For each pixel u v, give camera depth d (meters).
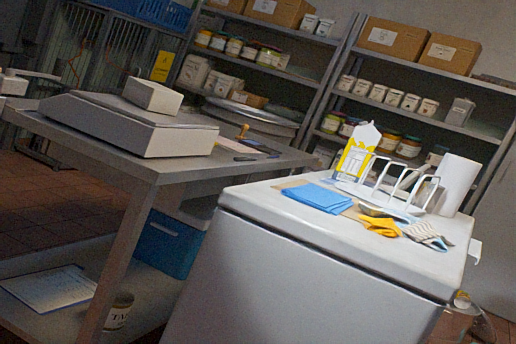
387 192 1.779
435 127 3.730
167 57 3.822
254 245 1.202
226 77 3.913
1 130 1.442
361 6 3.883
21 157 3.504
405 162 3.394
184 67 4.043
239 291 1.226
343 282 1.123
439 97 3.707
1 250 2.178
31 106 1.428
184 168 1.286
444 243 1.326
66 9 3.311
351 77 3.535
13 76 1.342
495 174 3.231
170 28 3.768
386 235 1.230
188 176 1.301
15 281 1.634
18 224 2.473
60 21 3.439
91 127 1.293
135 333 1.562
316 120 3.613
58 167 3.423
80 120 1.306
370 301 1.102
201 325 1.274
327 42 3.548
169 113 1.391
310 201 1.296
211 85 4.049
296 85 4.126
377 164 3.912
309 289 1.155
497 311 3.278
